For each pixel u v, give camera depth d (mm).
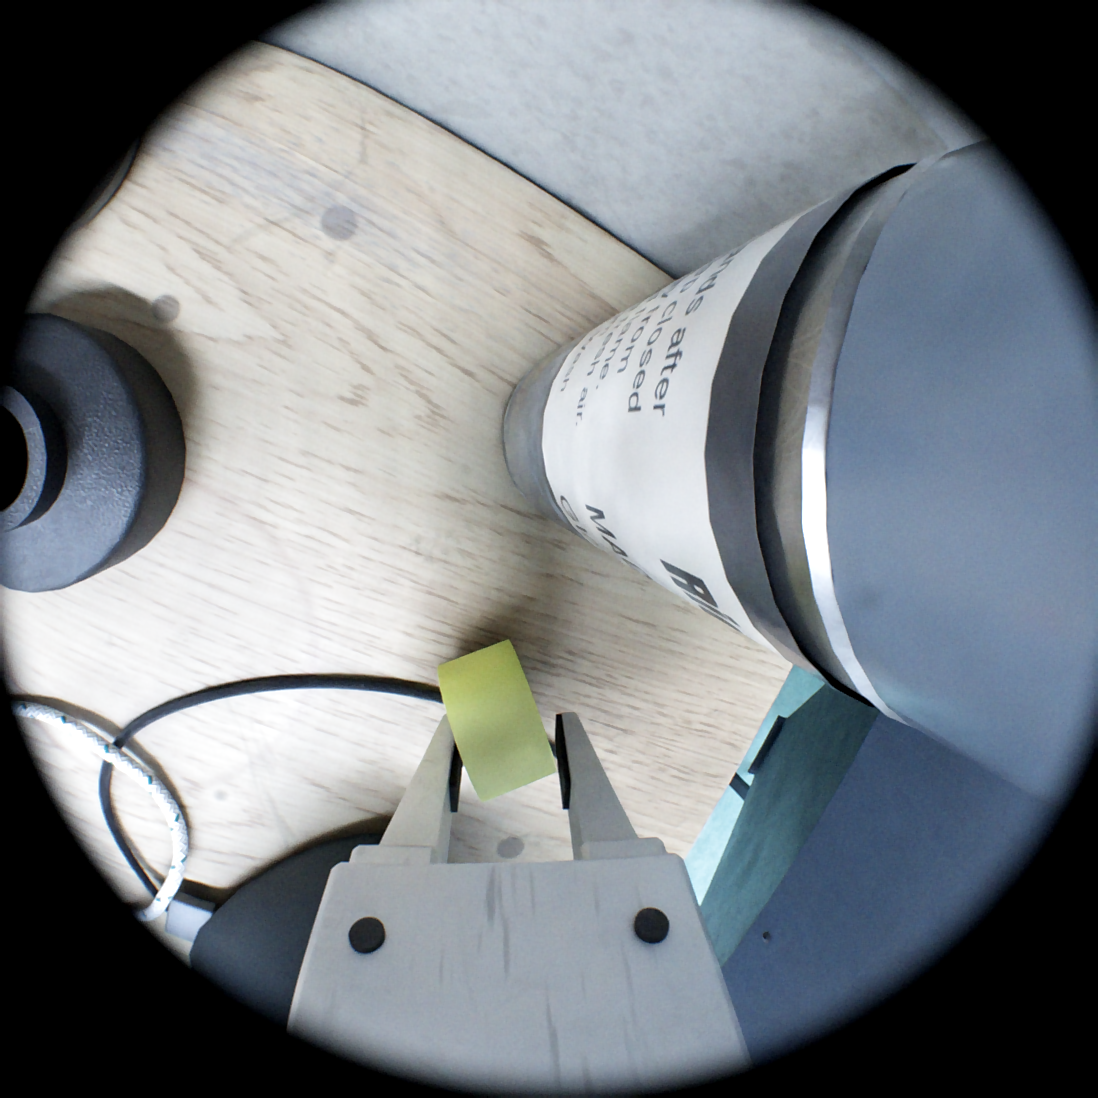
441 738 157
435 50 123
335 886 84
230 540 157
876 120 88
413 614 178
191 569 154
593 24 97
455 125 155
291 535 162
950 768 262
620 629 203
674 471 60
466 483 176
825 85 87
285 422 156
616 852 112
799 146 106
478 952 75
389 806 188
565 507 117
